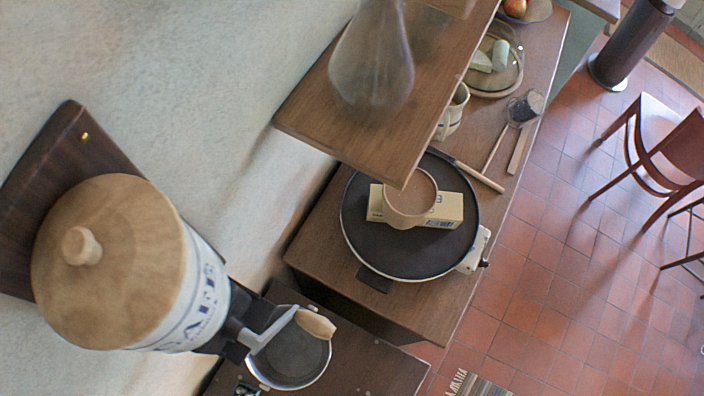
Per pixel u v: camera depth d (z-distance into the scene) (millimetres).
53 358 322
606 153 2026
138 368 516
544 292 1734
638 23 1743
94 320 203
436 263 848
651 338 1620
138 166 340
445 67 588
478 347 1646
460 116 960
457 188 914
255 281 875
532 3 1239
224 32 358
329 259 923
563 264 1784
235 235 640
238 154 516
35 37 184
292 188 799
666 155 1392
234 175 535
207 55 354
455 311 878
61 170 232
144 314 208
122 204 229
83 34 217
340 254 928
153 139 343
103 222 222
